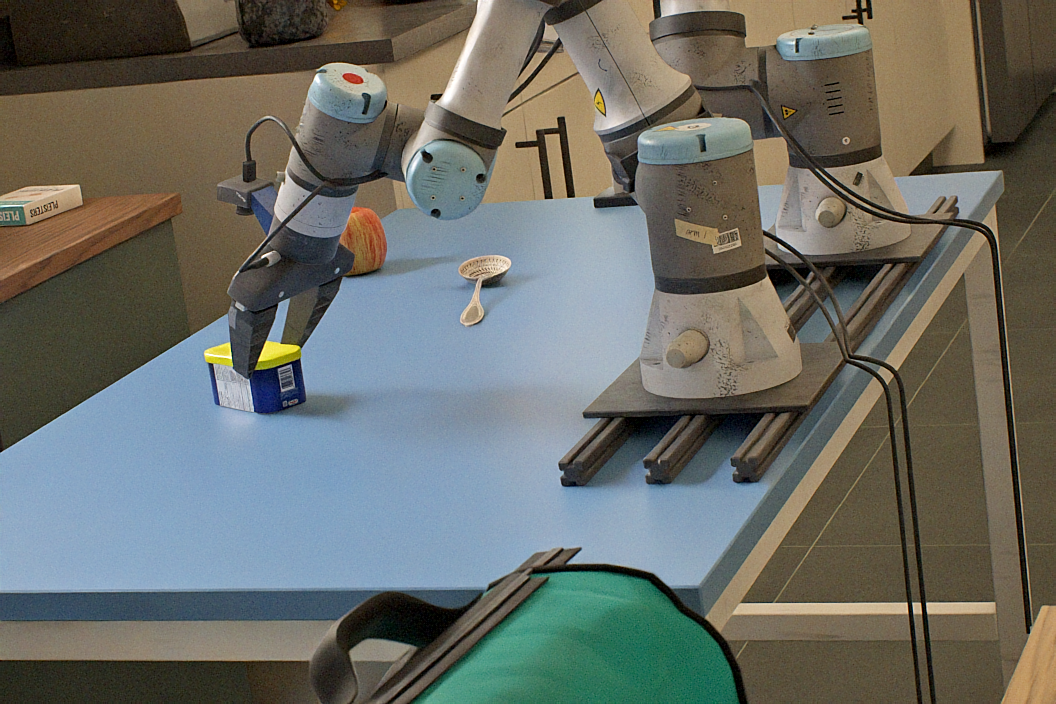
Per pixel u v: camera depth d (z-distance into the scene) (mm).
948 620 2989
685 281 2039
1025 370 4703
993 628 2973
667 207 2029
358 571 1820
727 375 2030
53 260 2764
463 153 2023
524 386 2248
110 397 2410
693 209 2019
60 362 2788
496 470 2014
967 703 3272
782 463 1932
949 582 3700
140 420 2312
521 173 3677
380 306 2629
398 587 1776
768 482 1892
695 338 2020
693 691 1250
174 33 3358
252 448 2171
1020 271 5432
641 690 1209
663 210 2032
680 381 2043
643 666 1220
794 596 3730
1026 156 6604
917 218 2428
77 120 3390
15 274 2692
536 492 1944
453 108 2039
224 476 2100
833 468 4291
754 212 2041
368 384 2328
